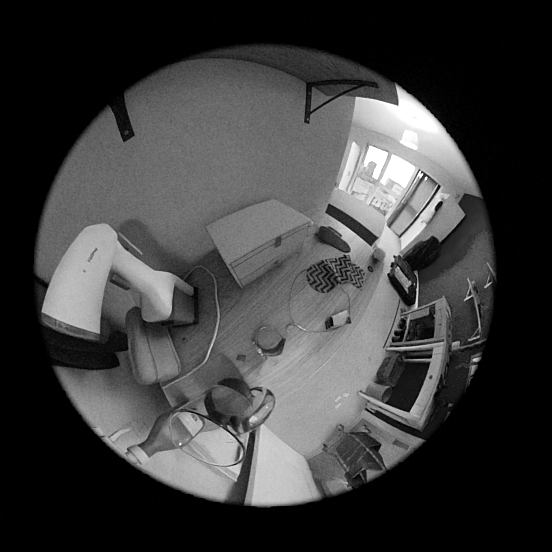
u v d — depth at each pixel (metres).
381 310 0.919
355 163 1.506
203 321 0.222
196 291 0.251
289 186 0.321
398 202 1.273
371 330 0.827
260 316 0.228
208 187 0.191
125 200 0.081
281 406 0.562
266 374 0.166
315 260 0.297
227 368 0.171
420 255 0.850
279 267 0.289
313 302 0.238
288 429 0.402
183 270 0.316
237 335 0.208
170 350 0.161
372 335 0.796
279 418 0.487
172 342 0.188
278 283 0.266
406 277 0.992
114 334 0.149
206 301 0.247
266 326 0.217
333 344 0.186
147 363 0.092
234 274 0.199
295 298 0.245
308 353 0.183
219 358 0.182
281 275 0.277
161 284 0.144
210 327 0.216
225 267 0.295
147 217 0.141
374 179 1.500
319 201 0.493
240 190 0.246
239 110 0.069
